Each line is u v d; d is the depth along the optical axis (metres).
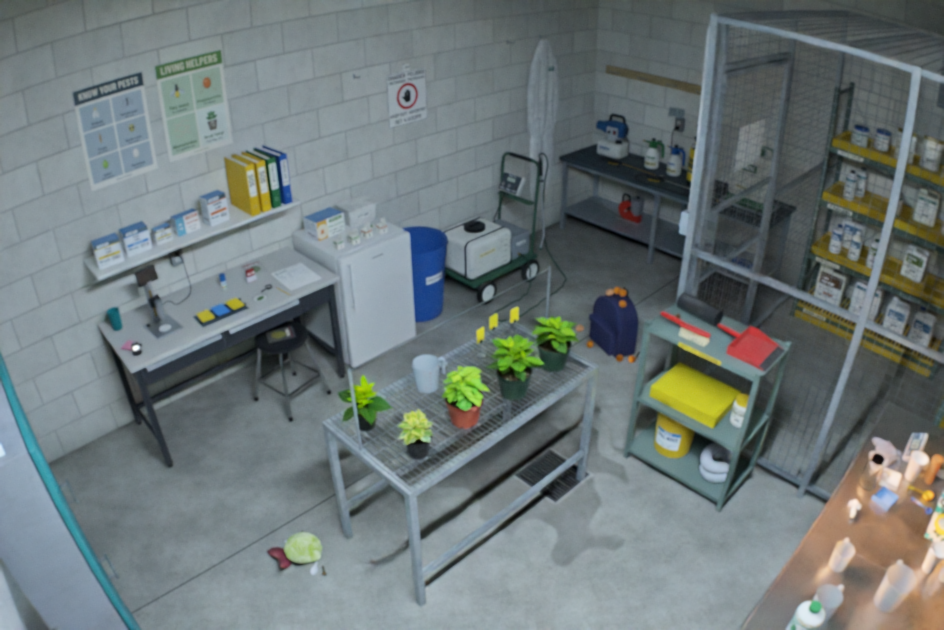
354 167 4.686
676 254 5.644
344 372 4.544
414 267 4.829
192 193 3.893
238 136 3.964
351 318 4.396
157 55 3.381
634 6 5.549
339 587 3.136
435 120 5.034
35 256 3.302
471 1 4.798
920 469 2.334
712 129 3.232
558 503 3.597
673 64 5.527
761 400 4.277
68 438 3.832
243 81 3.834
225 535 3.389
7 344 3.336
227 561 3.242
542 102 5.683
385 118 4.703
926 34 3.760
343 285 4.248
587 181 6.719
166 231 3.646
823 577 2.049
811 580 2.045
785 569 2.096
